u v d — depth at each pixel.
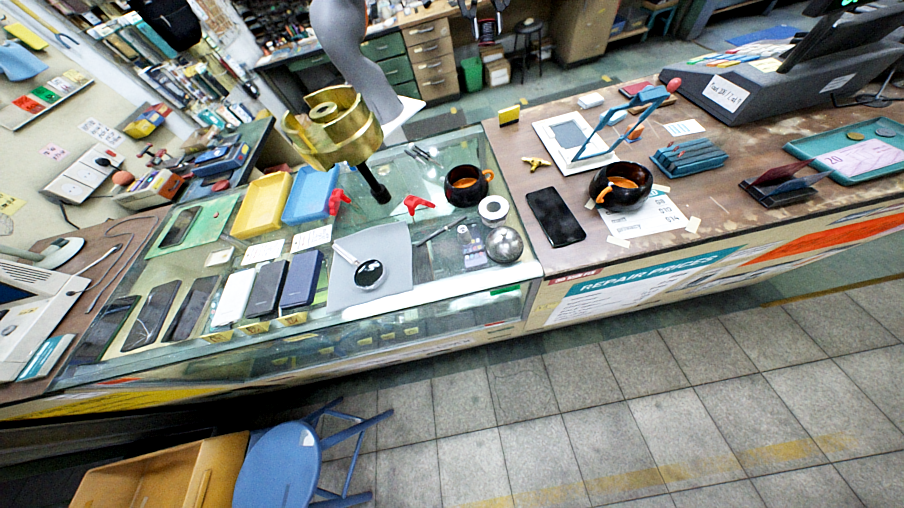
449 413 1.108
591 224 0.489
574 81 2.418
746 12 2.556
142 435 0.971
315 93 0.456
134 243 0.725
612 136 0.615
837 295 1.093
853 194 0.429
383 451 1.075
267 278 0.539
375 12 2.024
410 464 1.035
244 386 0.930
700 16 2.291
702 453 0.904
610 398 1.037
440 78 2.386
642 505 0.861
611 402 1.029
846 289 1.098
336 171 0.719
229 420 1.259
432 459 1.031
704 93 0.591
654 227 0.461
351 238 0.581
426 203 0.541
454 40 2.604
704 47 2.341
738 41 2.289
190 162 1.254
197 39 1.458
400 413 1.142
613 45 2.671
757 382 0.983
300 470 0.732
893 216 0.558
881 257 1.143
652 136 0.591
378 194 0.593
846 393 0.922
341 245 0.574
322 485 1.048
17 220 0.817
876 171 0.441
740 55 0.591
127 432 0.872
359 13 0.845
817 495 0.807
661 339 1.120
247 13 2.153
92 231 0.803
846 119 0.518
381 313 0.464
